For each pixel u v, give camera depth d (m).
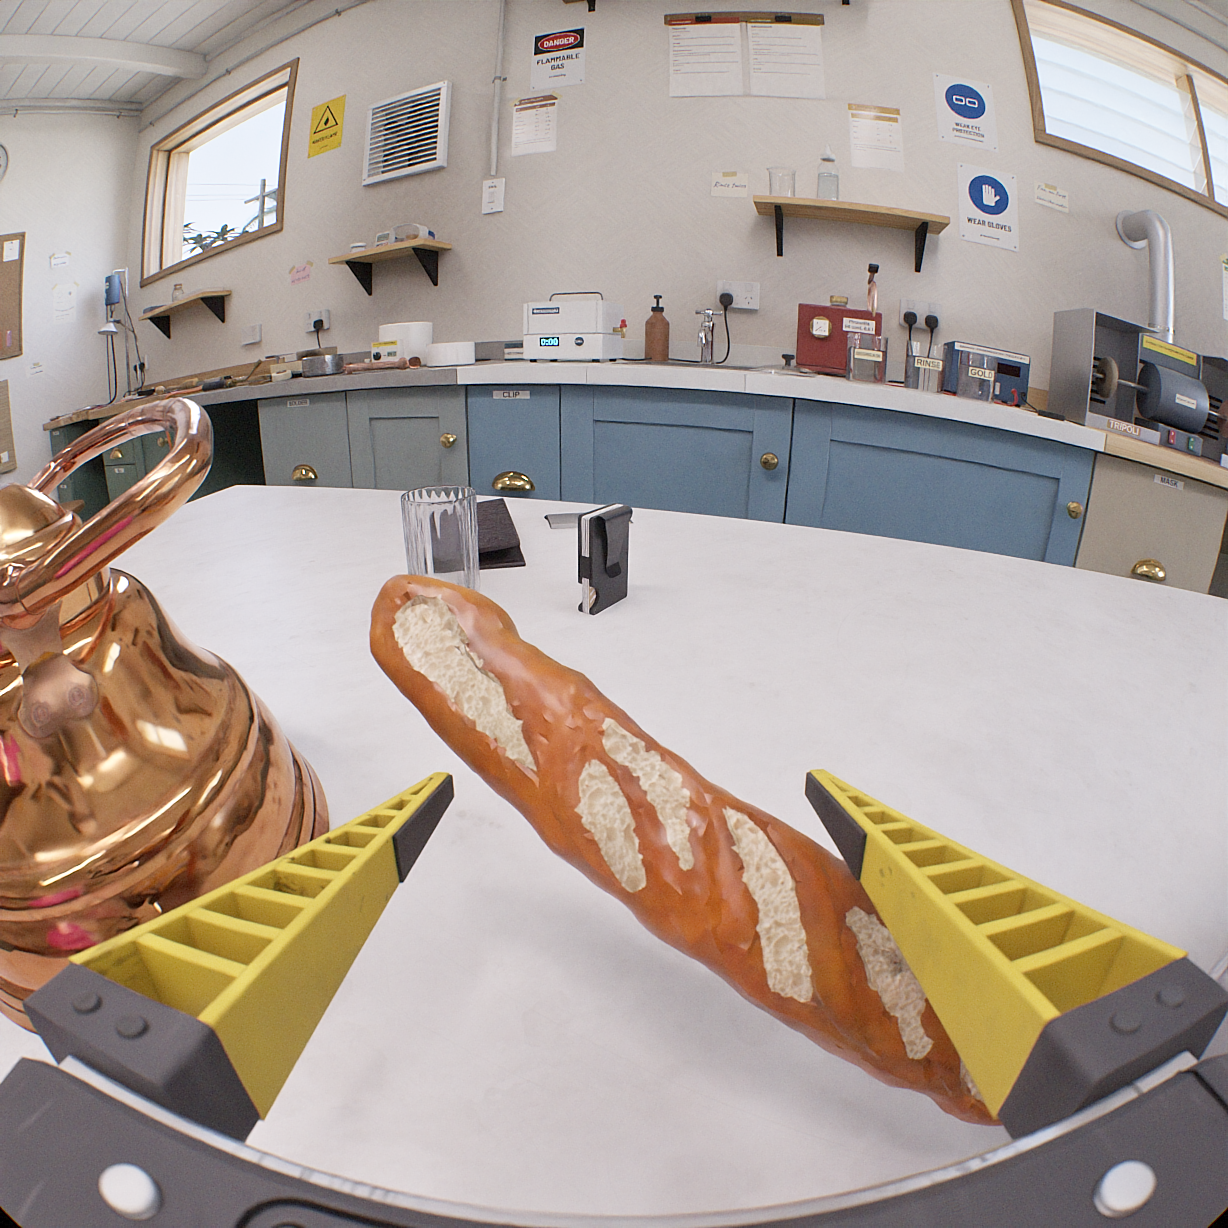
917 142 1.175
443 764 0.338
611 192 1.495
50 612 0.153
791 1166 0.133
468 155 1.548
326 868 0.100
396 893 0.248
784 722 0.383
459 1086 0.164
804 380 1.008
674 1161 0.139
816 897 0.120
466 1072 0.169
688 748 0.359
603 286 1.618
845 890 0.123
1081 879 0.232
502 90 1.426
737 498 1.175
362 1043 0.174
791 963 0.116
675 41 1.230
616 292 1.615
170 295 2.104
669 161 1.411
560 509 0.842
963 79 1.028
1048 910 0.067
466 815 0.301
